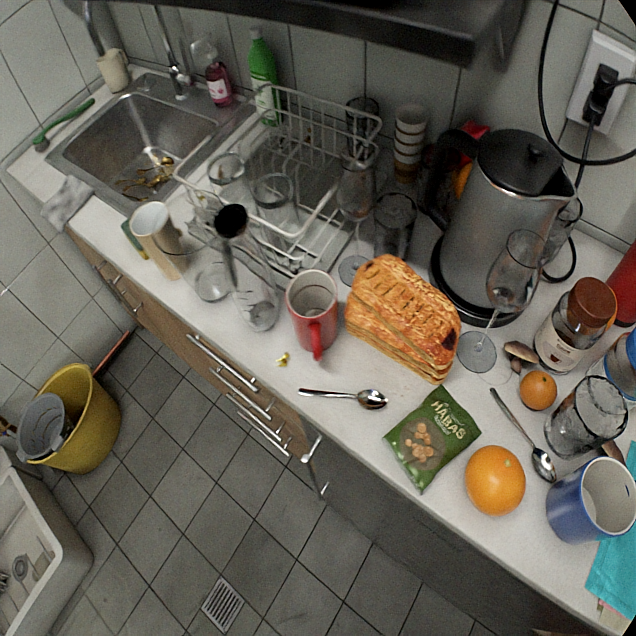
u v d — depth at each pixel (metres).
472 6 0.248
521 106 0.579
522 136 0.455
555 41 0.480
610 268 0.601
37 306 1.285
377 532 0.939
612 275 0.534
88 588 1.229
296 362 0.588
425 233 0.684
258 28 0.743
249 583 1.201
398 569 1.171
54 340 1.399
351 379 0.563
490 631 1.047
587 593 0.388
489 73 0.578
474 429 0.503
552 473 0.458
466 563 0.556
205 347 0.736
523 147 0.442
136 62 1.198
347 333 0.602
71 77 1.080
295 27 0.750
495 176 0.430
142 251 0.716
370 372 0.565
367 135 0.698
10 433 1.355
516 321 0.576
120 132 1.133
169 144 1.164
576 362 0.492
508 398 0.520
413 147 0.657
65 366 1.381
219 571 1.228
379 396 0.539
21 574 1.234
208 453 1.433
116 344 1.645
